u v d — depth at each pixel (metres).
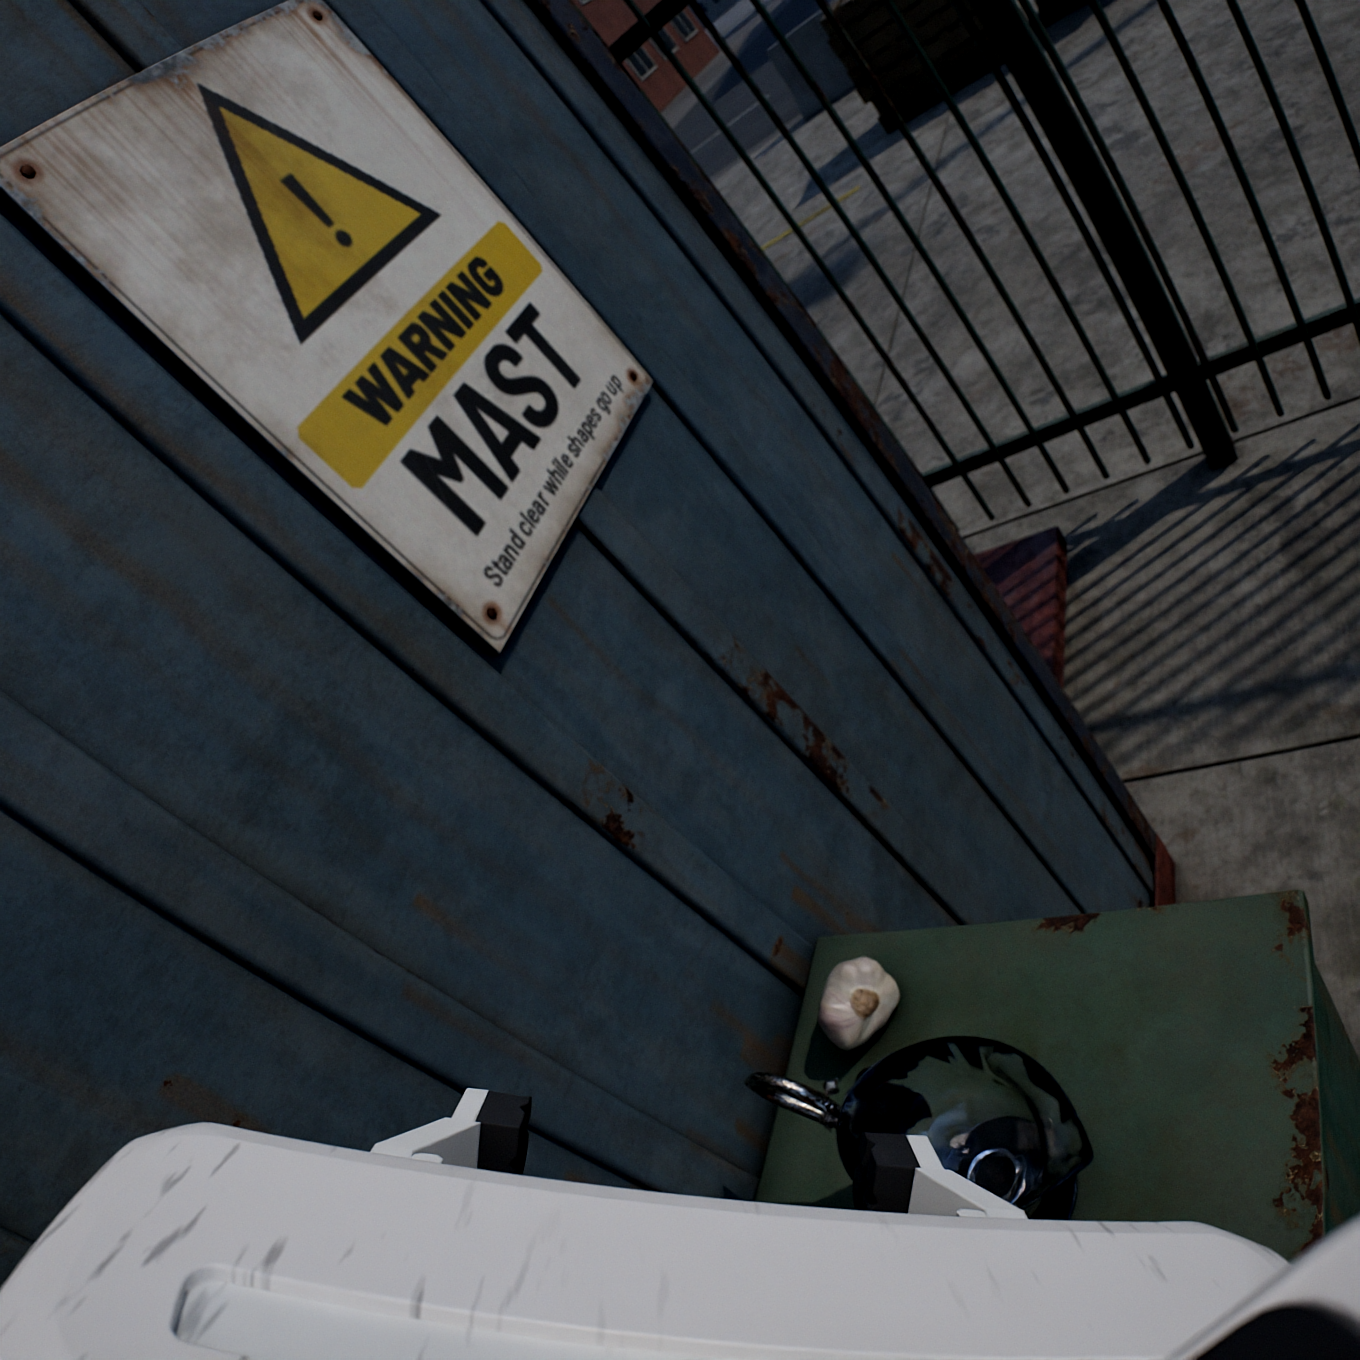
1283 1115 0.474
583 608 0.705
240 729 0.485
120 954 0.411
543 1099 0.556
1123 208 1.928
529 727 0.627
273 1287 0.114
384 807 0.538
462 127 0.730
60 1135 0.369
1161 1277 0.132
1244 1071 0.504
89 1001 0.395
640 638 0.744
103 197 0.481
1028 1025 0.618
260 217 0.559
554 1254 0.129
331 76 0.631
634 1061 0.627
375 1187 0.140
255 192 0.560
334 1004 0.477
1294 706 1.718
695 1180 0.628
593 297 0.801
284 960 0.463
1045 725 1.347
